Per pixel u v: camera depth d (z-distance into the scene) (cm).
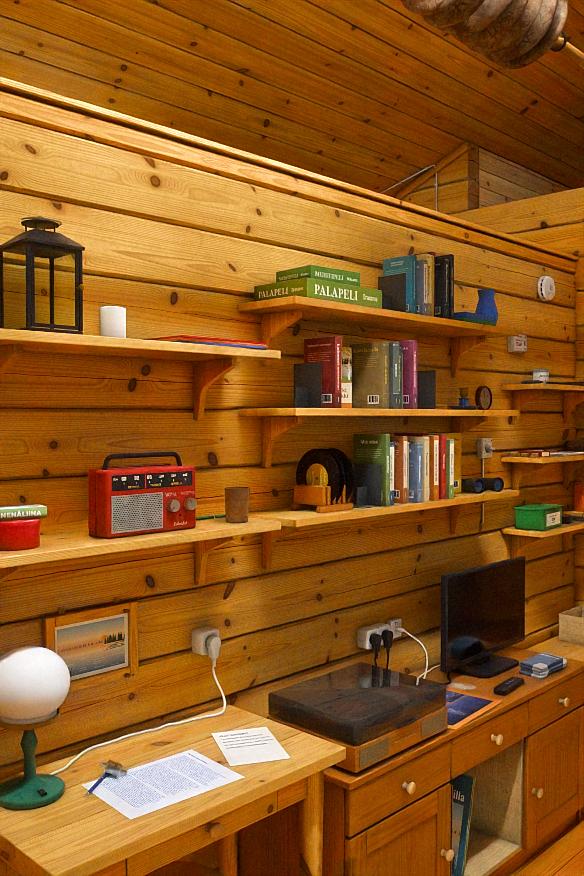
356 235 270.1
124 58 303.0
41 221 172.0
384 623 284.5
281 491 247.0
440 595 309.0
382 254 280.1
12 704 164.8
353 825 206.2
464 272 317.0
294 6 301.8
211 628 224.6
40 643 190.7
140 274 209.0
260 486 240.7
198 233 222.4
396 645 289.8
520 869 274.2
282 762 191.1
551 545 372.8
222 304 229.0
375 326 271.8
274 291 229.6
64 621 192.9
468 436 320.9
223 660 231.5
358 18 317.1
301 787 196.1
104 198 200.9
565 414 378.3
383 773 214.1
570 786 296.2
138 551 210.1
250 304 229.4
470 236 319.7
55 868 145.0
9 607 185.0
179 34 299.3
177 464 202.1
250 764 190.0
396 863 220.5
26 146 185.8
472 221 425.6
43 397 190.2
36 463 189.2
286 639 249.7
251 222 236.3
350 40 327.9
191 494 200.0
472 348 305.5
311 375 232.0
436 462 267.7
